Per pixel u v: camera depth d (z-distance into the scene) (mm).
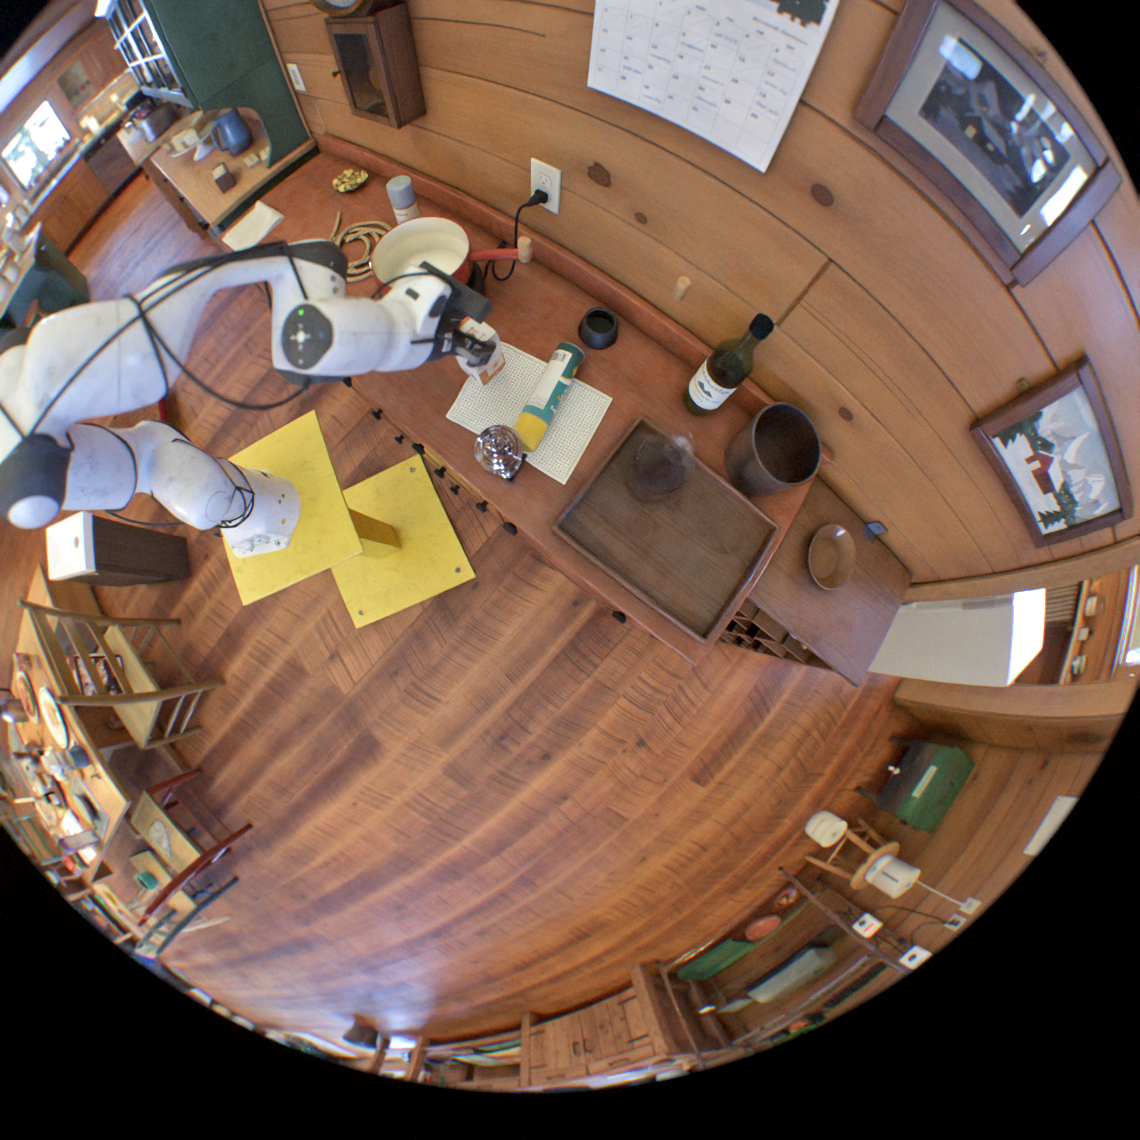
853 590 751
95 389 230
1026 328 242
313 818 1215
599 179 650
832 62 234
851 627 726
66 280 1752
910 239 333
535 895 1117
